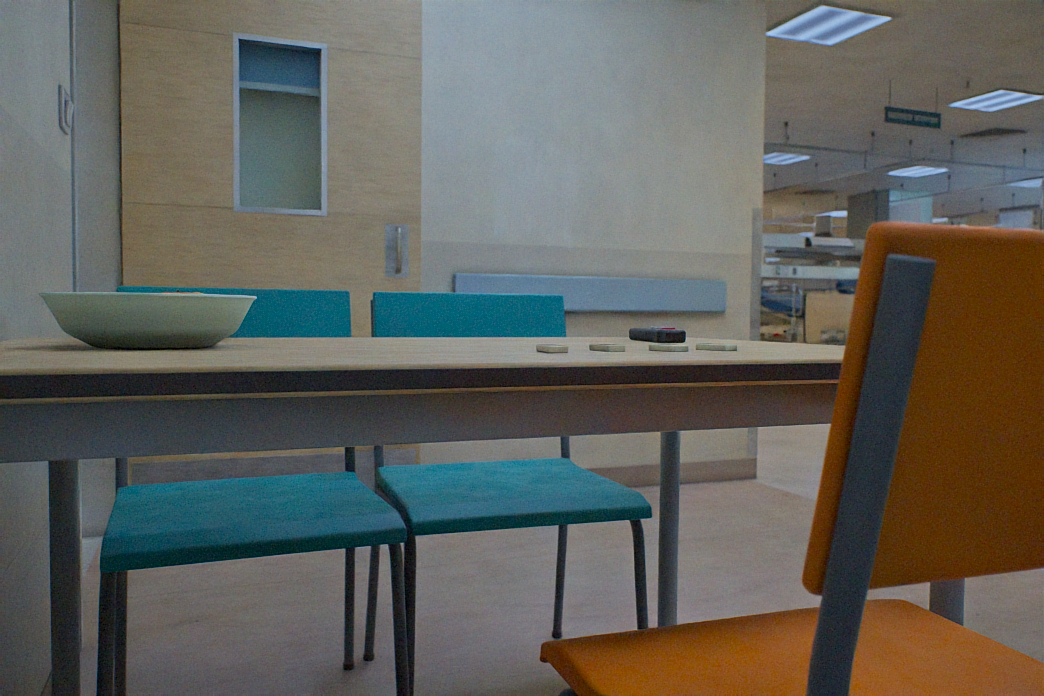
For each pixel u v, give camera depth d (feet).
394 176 10.272
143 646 6.338
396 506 4.991
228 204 9.594
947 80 21.871
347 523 4.367
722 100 12.662
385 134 10.210
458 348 3.305
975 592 7.774
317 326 5.622
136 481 9.367
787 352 3.220
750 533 9.819
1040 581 8.119
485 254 11.404
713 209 12.688
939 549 1.577
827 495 1.472
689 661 2.619
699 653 2.680
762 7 12.849
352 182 10.091
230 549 4.052
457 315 6.084
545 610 7.193
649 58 12.183
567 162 11.785
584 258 11.944
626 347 3.577
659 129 12.293
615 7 11.950
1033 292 1.476
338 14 9.947
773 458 15.056
